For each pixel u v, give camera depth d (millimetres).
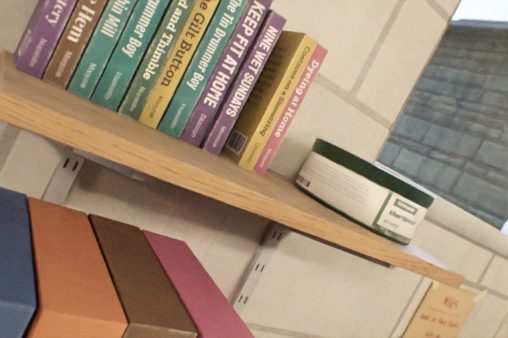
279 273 830
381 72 795
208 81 501
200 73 490
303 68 547
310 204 531
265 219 775
